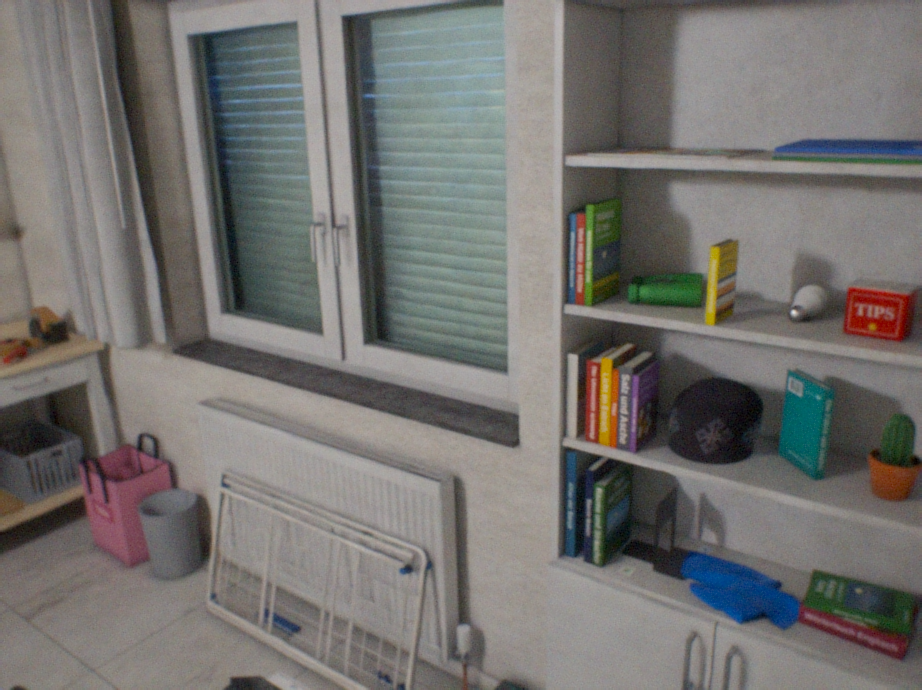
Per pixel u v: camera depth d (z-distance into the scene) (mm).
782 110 1512
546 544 2206
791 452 1566
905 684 1398
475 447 2270
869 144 1319
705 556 1793
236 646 2742
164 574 3139
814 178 1510
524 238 1982
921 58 1353
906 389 1510
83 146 2723
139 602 3000
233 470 2887
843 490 1460
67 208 2898
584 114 1580
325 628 2825
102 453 3454
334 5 2317
